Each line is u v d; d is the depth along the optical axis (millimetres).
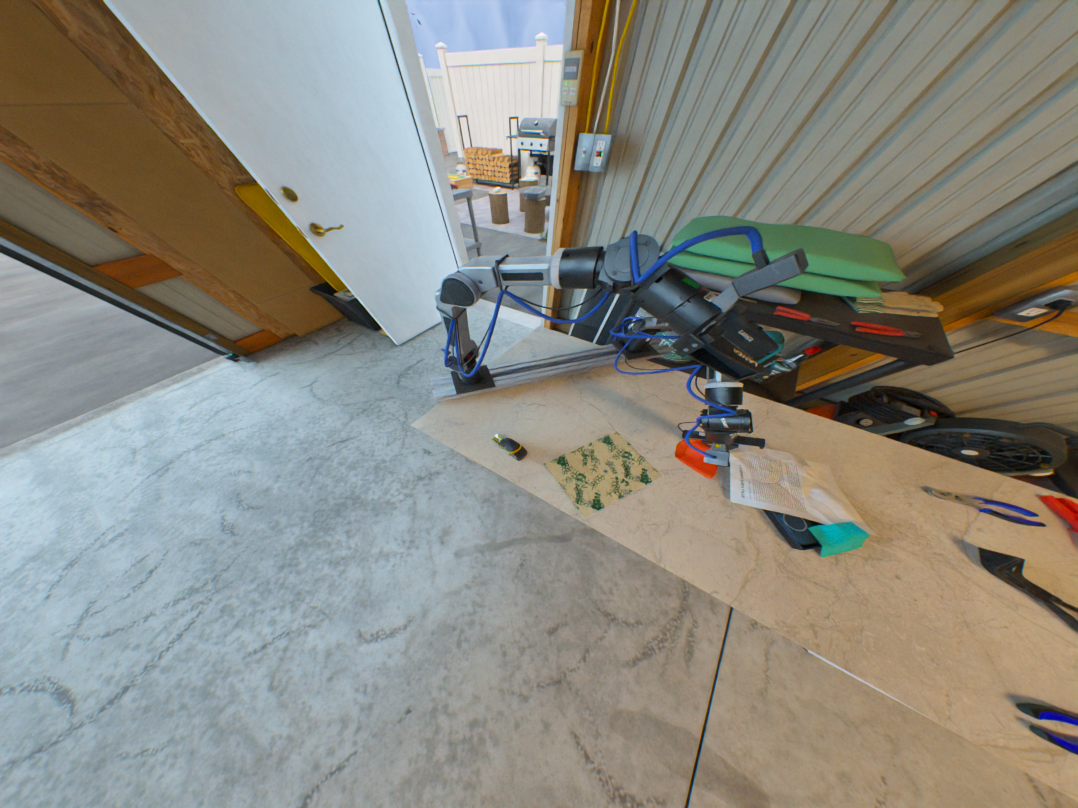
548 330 964
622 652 872
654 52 755
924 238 798
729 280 757
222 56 732
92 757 738
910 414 1022
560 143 964
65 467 1315
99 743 754
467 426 687
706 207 994
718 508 549
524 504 1187
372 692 816
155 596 974
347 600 964
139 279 1307
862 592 456
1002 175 652
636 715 783
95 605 958
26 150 940
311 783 708
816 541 489
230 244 1444
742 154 835
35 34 844
